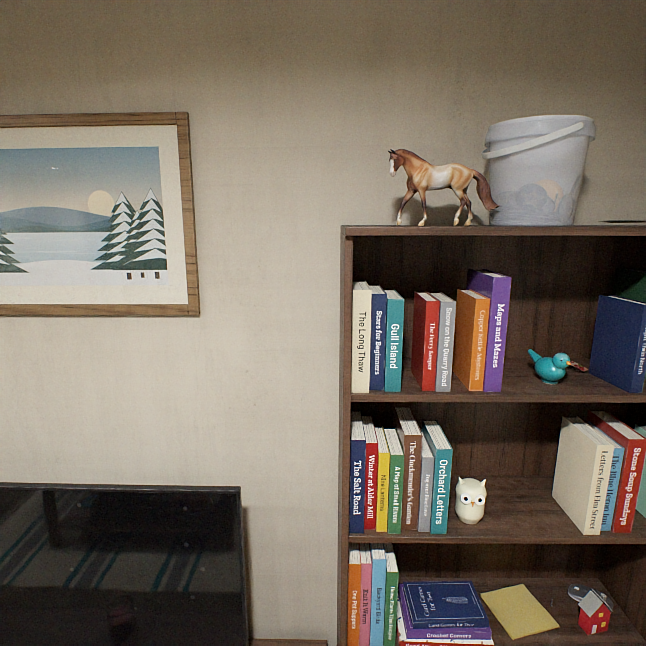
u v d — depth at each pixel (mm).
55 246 1158
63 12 1045
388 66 1056
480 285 976
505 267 1132
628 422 1201
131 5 1039
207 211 1140
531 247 1120
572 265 1127
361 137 1092
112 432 1282
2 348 1234
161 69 1069
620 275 1105
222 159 1111
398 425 1068
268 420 1262
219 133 1098
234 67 1064
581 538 1005
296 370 1228
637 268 1107
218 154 1109
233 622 1187
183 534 1130
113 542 1141
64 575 1167
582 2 1016
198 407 1259
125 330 1214
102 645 1216
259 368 1229
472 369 949
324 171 1112
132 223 1140
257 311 1194
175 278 1169
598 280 1134
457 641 1098
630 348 935
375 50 1049
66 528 1135
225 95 1078
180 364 1232
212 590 1166
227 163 1113
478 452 1246
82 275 1173
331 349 1212
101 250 1157
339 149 1100
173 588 1168
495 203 914
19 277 1178
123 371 1240
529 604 1227
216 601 1174
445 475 990
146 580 1164
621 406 1207
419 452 994
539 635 1143
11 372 1249
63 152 1106
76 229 1147
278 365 1226
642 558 1140
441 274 1140
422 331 958
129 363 1235
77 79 1077
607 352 1001
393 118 1081
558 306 1151
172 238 1147
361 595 1082
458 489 1054
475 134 1085
